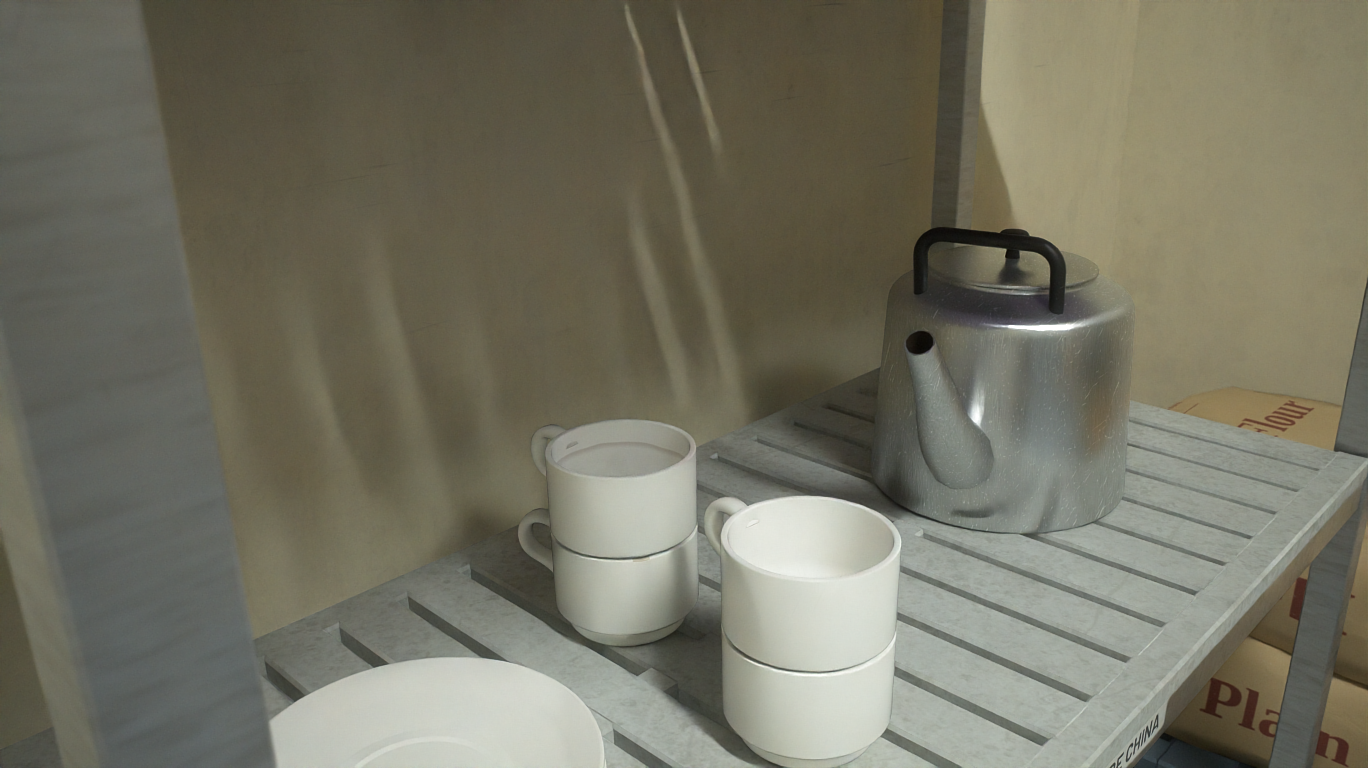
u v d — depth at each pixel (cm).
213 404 63.2
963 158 102.4
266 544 67.6
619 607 60.5
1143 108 138.3
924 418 67.7
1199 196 136.4
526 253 76.8
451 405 75.2
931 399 66.0
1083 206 136.9
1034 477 72.5
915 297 74.8
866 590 48.8
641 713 57.2
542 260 77.9
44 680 19.1
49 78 14.9
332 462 69.6
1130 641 62.2
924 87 106.4
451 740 49.3
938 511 75.4
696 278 89.7
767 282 96.3
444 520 77.1
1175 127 136.2
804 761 52.1
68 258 15.6
